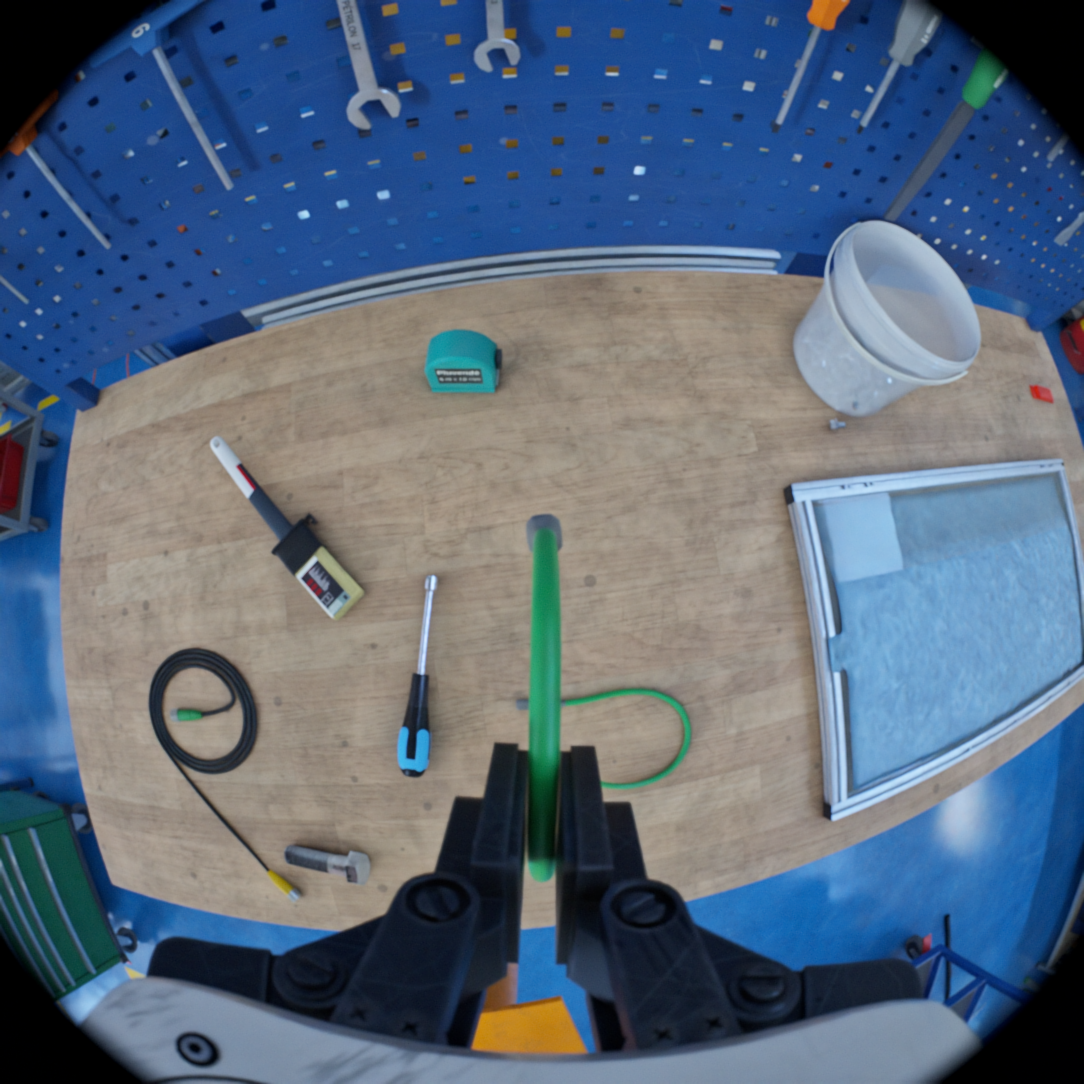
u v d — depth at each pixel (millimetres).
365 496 535
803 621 519
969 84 158
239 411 552
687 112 303
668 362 568
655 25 214
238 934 1193
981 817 1283
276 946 1195
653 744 496
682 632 516
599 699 498
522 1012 400
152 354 1039
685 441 551
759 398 563
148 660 497
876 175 345
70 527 523
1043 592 516
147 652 499
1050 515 544
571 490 539
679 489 542
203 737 485
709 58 242
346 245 420
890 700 504
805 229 450
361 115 261
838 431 559
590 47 238
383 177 346
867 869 1269
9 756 1234
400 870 467
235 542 524
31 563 1396
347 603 509
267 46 178
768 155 346
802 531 514
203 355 567
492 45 220
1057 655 499
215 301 438
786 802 484
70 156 170
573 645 513
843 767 470
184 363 565
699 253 949
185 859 453
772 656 513
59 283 297
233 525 528
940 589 512
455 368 502
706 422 556
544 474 542
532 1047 388
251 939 1193
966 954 1144
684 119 311
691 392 562
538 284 584
